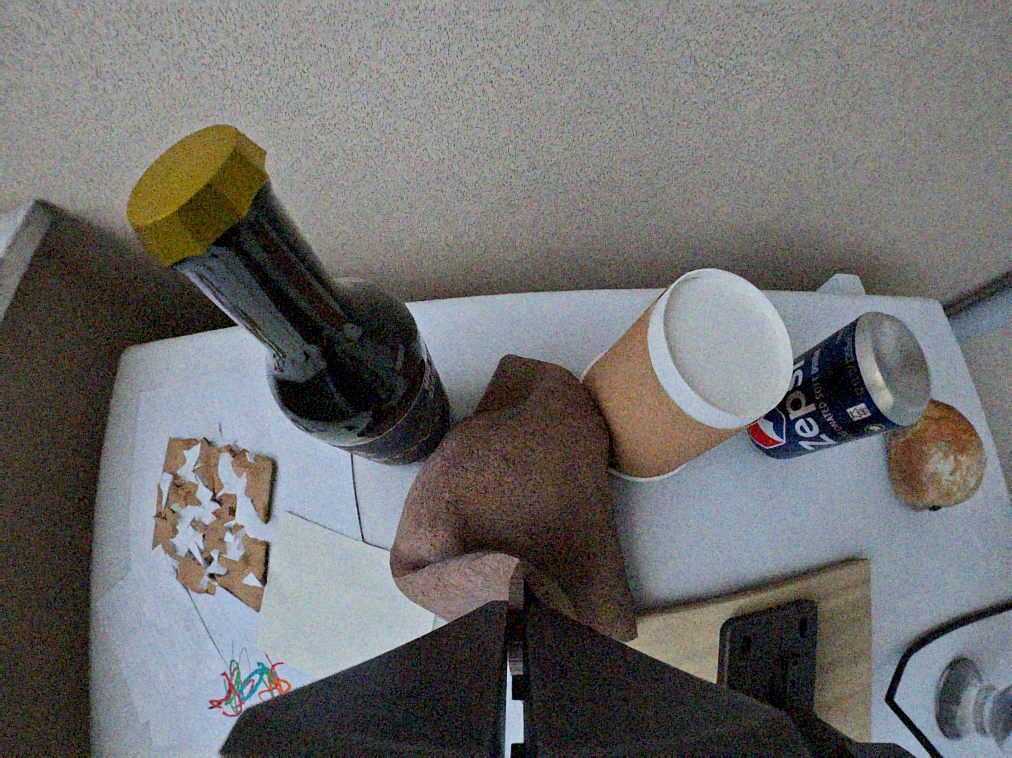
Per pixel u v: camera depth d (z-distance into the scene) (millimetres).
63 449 228
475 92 194
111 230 215
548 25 153
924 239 315
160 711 145
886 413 118
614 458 207
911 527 203
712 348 137
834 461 225
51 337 222
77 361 253
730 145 232
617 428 184
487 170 260
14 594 155
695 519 213
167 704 149
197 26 112
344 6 127
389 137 218
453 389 239
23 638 152
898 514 208
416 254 349
